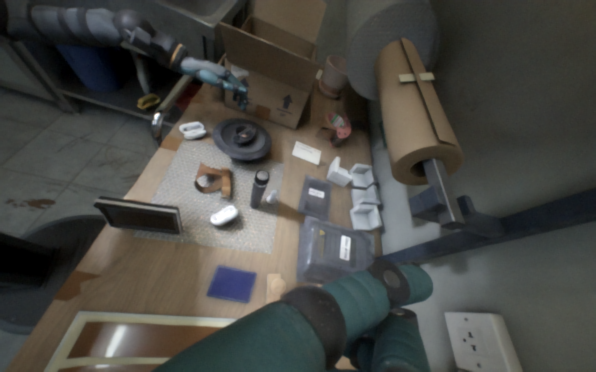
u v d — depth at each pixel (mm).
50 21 373
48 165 1083
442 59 608
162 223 405
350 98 1006
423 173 348
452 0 635
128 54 1392
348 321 56
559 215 260
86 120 1269
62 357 309
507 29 440
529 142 350
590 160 279
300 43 795
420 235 515
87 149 1188
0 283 590
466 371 329
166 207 379
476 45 506
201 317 390
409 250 477
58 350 312
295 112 685
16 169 1027
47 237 782
